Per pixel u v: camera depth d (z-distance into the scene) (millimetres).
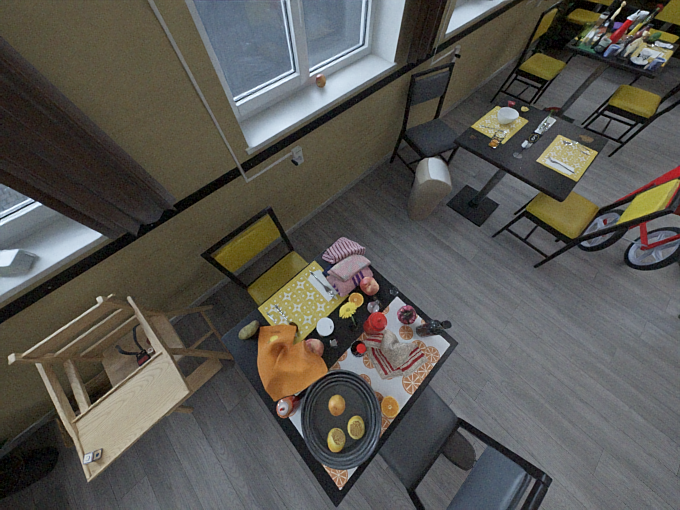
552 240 2031
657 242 1712
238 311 1783
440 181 1644
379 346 930
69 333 916
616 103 2200
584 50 2053
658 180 1611
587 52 2037
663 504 1271
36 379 1223
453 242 2035
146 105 798
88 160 709
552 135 1548
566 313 1744
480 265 1932
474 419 1455
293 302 1050
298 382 877
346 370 874
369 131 1912
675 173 1524
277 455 1388
